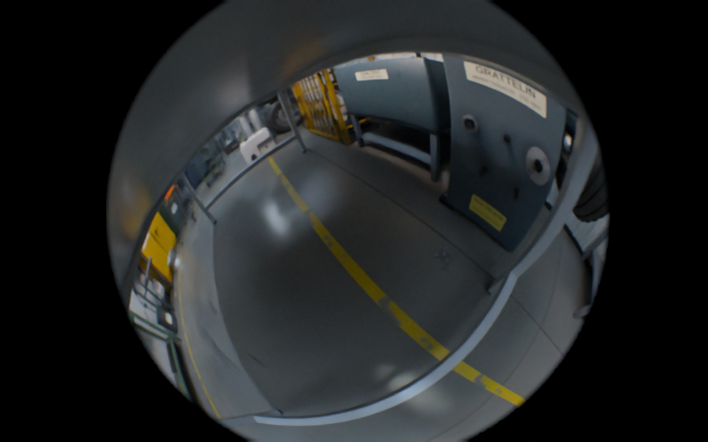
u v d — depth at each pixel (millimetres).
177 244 1451
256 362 418
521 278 415
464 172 579
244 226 1102
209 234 1204
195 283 818
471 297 496
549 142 125
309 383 363
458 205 718
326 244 840
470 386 165
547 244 153
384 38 191
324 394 314
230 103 339
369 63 623
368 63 627
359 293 647
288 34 75
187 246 1247
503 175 404
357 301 625
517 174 337
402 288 619
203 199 1978
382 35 164
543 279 304
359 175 1135
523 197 348
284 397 262
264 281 763
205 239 1176
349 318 582
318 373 409
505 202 449
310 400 275
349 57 343
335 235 865
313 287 702
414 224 799
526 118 175
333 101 1137
